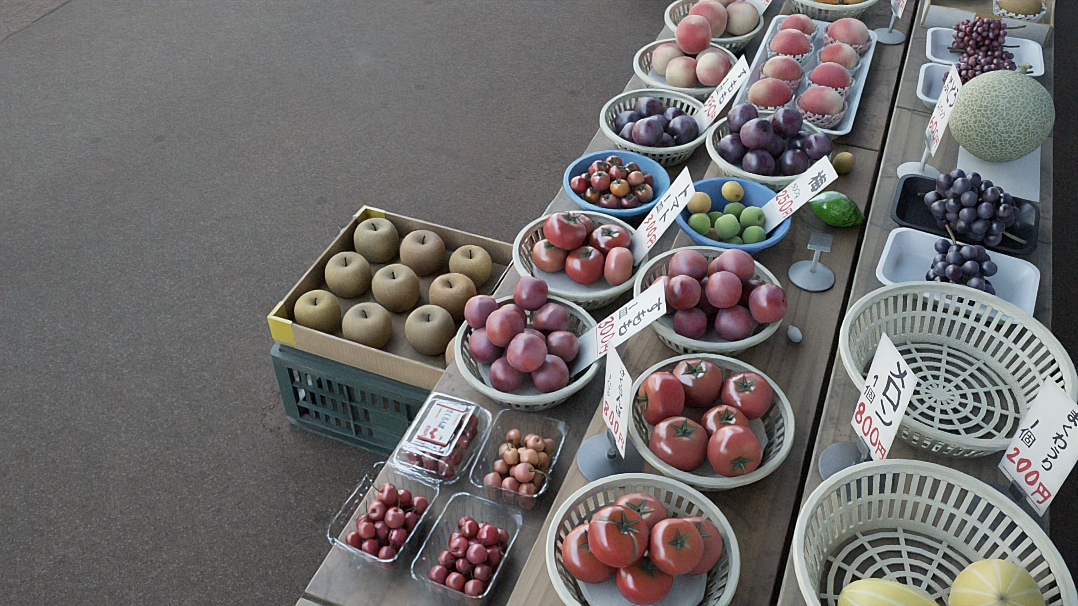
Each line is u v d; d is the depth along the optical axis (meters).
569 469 1.191
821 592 0.994
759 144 1.553
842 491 1.017
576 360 1.337
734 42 1.971
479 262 1.690
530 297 1.354
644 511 1.053
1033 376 1.216
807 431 1.233
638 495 1.071
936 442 1.087
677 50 1.888
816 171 1.461
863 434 1.072
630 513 1.007
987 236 1.348
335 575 1.132
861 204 1.584
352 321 1.574
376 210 1.806
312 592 1.116
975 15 1.846
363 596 1.112
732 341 1.298
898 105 1.688
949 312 1.240
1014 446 1.020
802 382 1.295
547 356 1.290
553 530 1.056
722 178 1.545
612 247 1.465
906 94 1.715
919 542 1.038
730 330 1.283
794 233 1.529
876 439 1.045
